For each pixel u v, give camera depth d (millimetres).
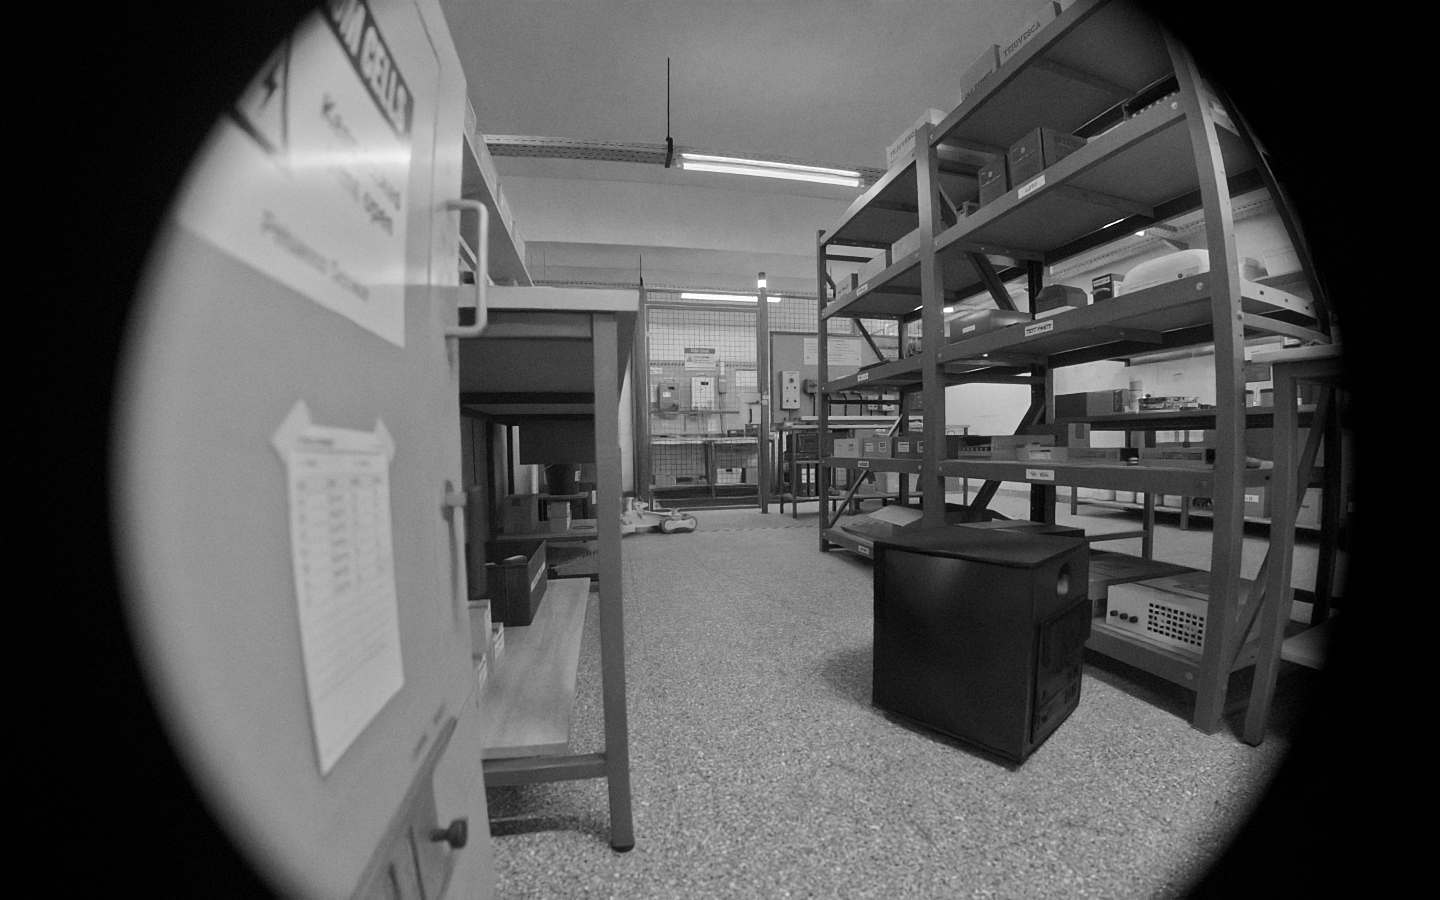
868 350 5518
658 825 909
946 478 5357
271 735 244
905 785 1007
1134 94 1669
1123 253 4601
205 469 211
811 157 4419
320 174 303
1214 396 4033
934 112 2217
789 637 1861
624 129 3944
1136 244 4421
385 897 334
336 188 326
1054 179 1480
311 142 286
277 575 266
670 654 1722
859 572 2803
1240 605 1174
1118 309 1309
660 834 885
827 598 2332
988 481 2284
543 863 804
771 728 1250
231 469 230
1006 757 1033
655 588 2543
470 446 2714
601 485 809
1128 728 1139
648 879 778
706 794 1000
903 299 3043
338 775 309
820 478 3348
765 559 3161
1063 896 686
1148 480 1247
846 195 5138
